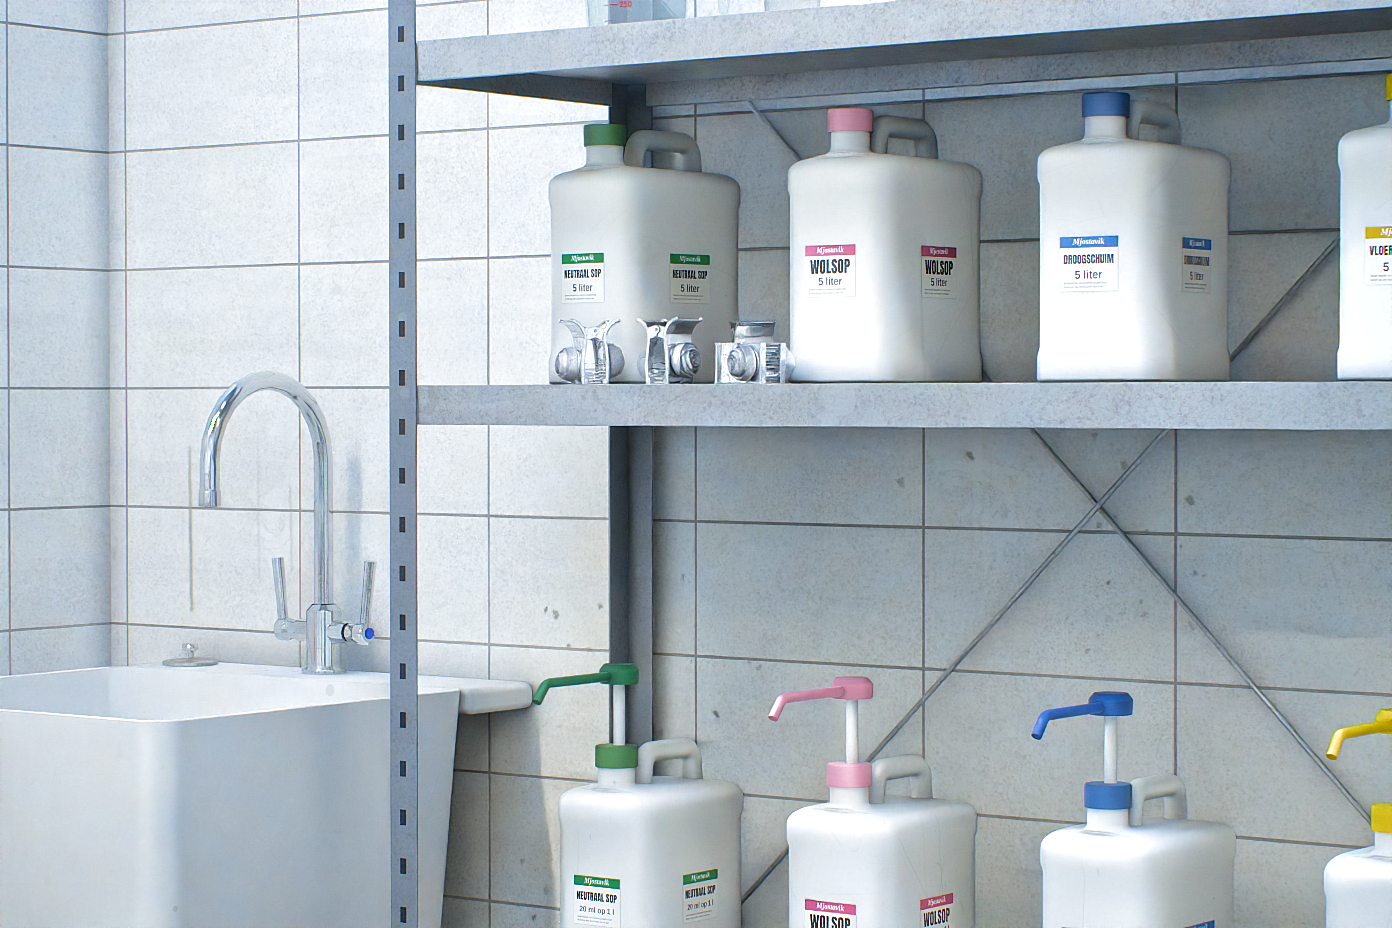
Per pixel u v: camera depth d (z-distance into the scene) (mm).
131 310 4258
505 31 3883
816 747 3639
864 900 3255
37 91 4179
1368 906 2937
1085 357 3082
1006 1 2997
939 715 3544
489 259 3903
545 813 3867
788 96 3607
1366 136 2912
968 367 3325
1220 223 3164
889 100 3569
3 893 3549
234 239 4148
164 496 4228
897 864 3260
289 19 4086
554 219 3465
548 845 3865
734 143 3691
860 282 3231
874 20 3081
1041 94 3457
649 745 3512
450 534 3946
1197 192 3122
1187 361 3105
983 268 3502
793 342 3287
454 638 3945
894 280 3232
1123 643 3411
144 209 4241
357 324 4028
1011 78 3440
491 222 3900
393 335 3434
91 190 4254
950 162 3308
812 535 3638
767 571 3674
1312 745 3287
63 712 4024
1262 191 3309
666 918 3442
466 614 3933
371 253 4013
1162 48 3335
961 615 3526
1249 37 3254
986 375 3485
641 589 3749
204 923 3464
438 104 3946
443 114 3941
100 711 4072
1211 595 3350
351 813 3634
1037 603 3470
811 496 3638
